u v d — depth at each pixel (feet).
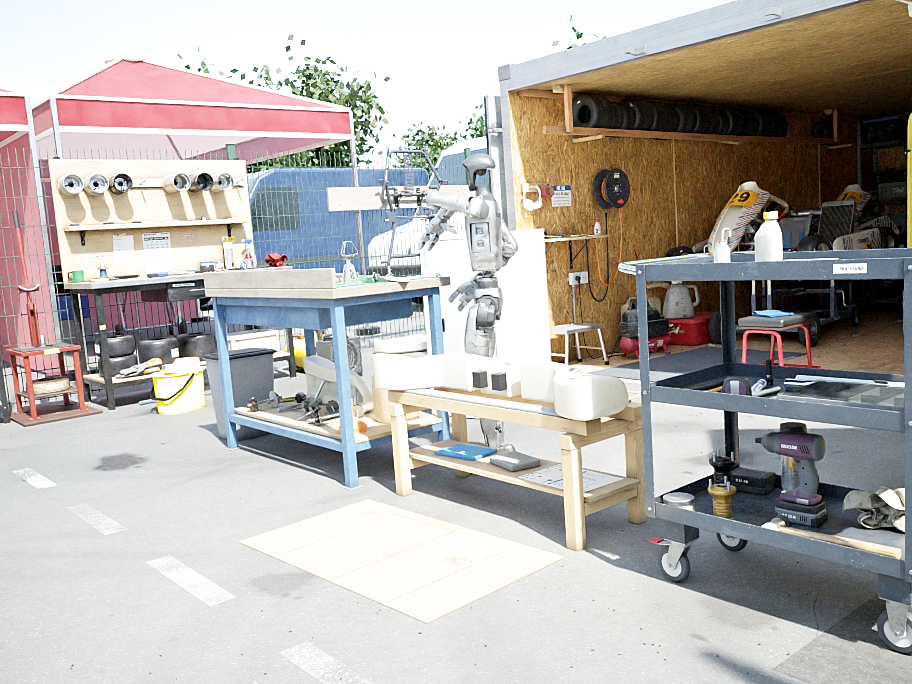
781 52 17.171
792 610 6.931
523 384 9.383
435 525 9.558
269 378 14.864
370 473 11.977
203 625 7.435
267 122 27.613
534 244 15.267
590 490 8.773
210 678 6.494
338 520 9.981
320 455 13.219
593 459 11.881
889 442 11.677
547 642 6.685
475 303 11.608
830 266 5.979
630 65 17.407
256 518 10.317
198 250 21.494
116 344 18.996
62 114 23.593
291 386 20.087
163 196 20.848
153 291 19.808
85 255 19.738
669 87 20.601
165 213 20.901
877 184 30.118
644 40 16.142
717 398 6.831
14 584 8.719
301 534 9.584
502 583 7.845
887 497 6.675
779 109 26.292
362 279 11.634
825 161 28.627
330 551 8.984
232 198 22.014
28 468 13.714
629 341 20.476
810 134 27.980
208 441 14.780
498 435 11.590
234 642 7.067
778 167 26.752
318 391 13.920
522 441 13.196
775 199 20.756
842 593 7.174
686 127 22.106
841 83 21.924
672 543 7.521
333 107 29.718
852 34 15.903
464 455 10.392
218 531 9.933
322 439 11.688
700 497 7.904
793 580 7.497
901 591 5.990
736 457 8.326
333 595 7.877
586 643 6.624
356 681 6.288
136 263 20.506
